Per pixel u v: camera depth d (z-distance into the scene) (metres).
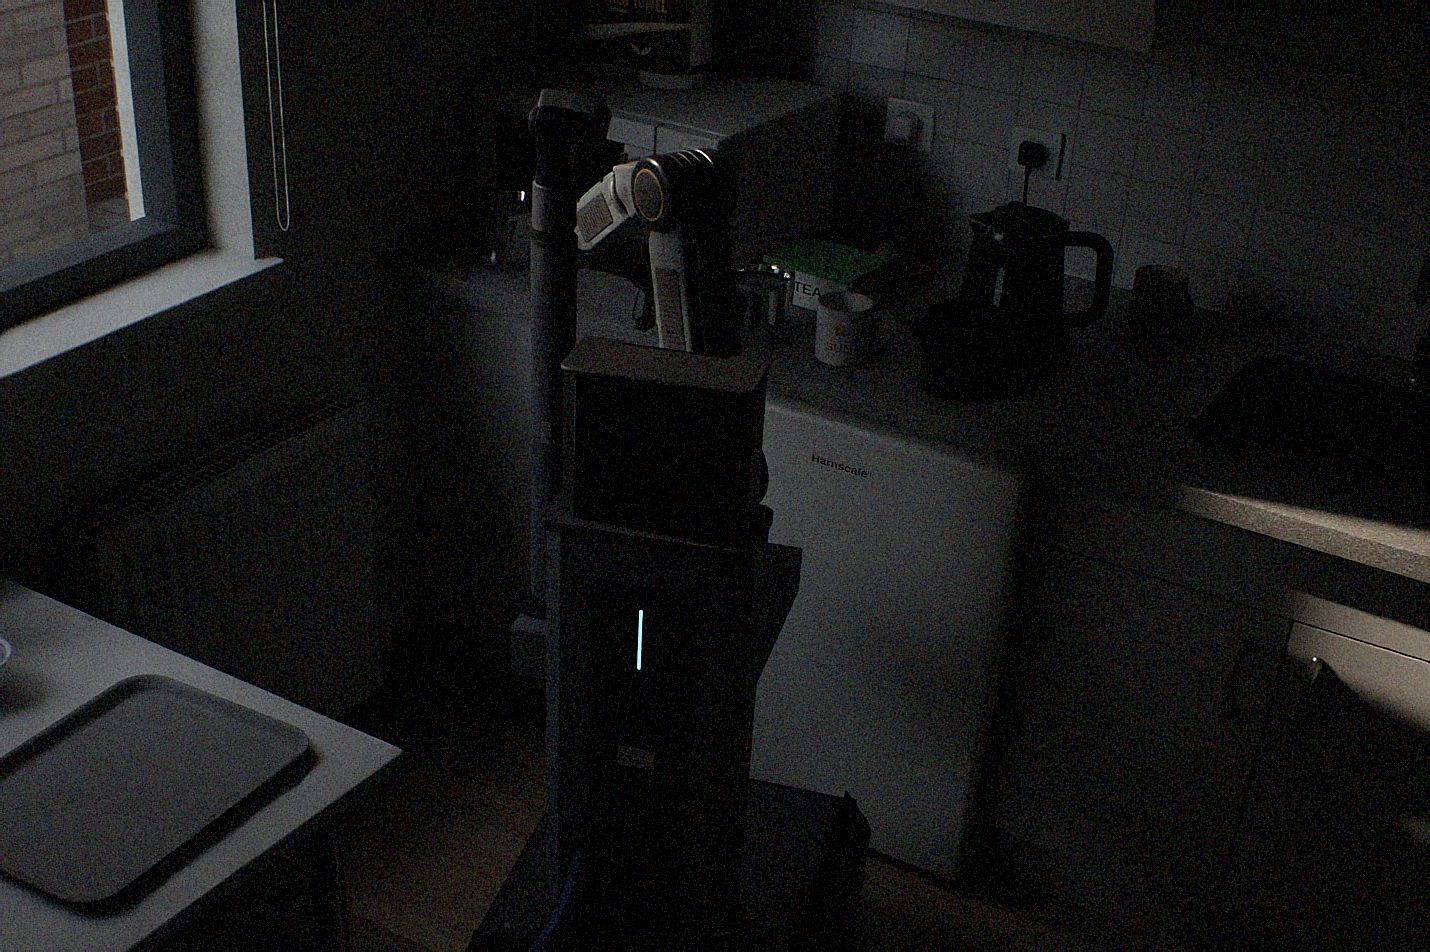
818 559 2.867
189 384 2.774
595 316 2.886
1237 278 2.974
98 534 2.587
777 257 2.929
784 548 2.607
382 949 2.885
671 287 2.326
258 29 2.648
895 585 2.813
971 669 2.809
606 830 2.418
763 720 3.078
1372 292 2.869
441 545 3.351
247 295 2.815
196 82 2.701
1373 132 2.759
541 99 2.148
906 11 3.063
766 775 3.131
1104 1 2.539
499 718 3.429
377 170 2.970
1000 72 3.026
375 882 3.021
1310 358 2.866
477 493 3.244
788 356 2.789
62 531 2.599
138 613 2.692
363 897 2.988
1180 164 2.939
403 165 3.020
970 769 2.898
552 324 2.217
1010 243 2.715
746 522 2.169
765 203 3.027
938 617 2.798
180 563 2.740
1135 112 2.939
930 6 2.675
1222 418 2.795
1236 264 2.965
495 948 2.576
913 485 2.714
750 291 2.763
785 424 2.784
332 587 3.069
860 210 3.277
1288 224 2.891
